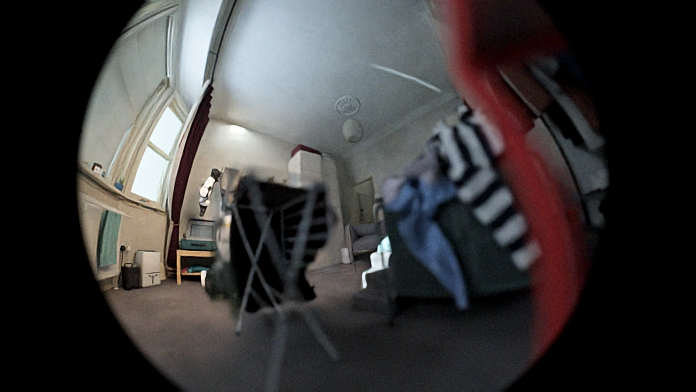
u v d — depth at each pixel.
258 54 1.622
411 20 1.368
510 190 0.401
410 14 1.287
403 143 3.494
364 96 2.742
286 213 0.999
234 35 1.247
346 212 3.889
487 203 0.431
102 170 0.338
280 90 2.326
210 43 1.074
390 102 2.936
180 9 0.504
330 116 3.167
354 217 4.033
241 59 1.605
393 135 3.739
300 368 0.320
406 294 0.636
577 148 0.304
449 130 0.594
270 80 2.091
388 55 1.932
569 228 0.059
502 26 0.099
